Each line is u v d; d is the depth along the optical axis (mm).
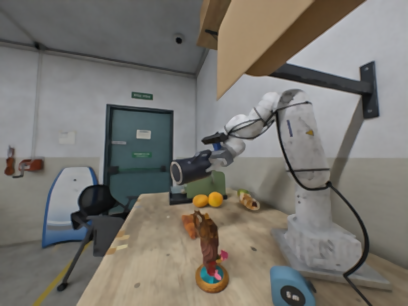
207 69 1860
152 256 371
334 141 472
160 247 407
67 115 1887
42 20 1473
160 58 2049
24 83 1776
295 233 354
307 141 292
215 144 500
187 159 416
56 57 1892
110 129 2093
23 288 1109
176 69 2309
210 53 1750
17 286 1126
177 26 1545
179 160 402
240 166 1038
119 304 250
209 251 292
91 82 1994
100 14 1413
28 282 1162
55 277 1209
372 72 383
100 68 2039
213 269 299
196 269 328
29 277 1210
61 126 1860
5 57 1738
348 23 441
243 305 248
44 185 1770
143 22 1498
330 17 133
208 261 303
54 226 1649
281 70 287
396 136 347
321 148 285
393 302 252
